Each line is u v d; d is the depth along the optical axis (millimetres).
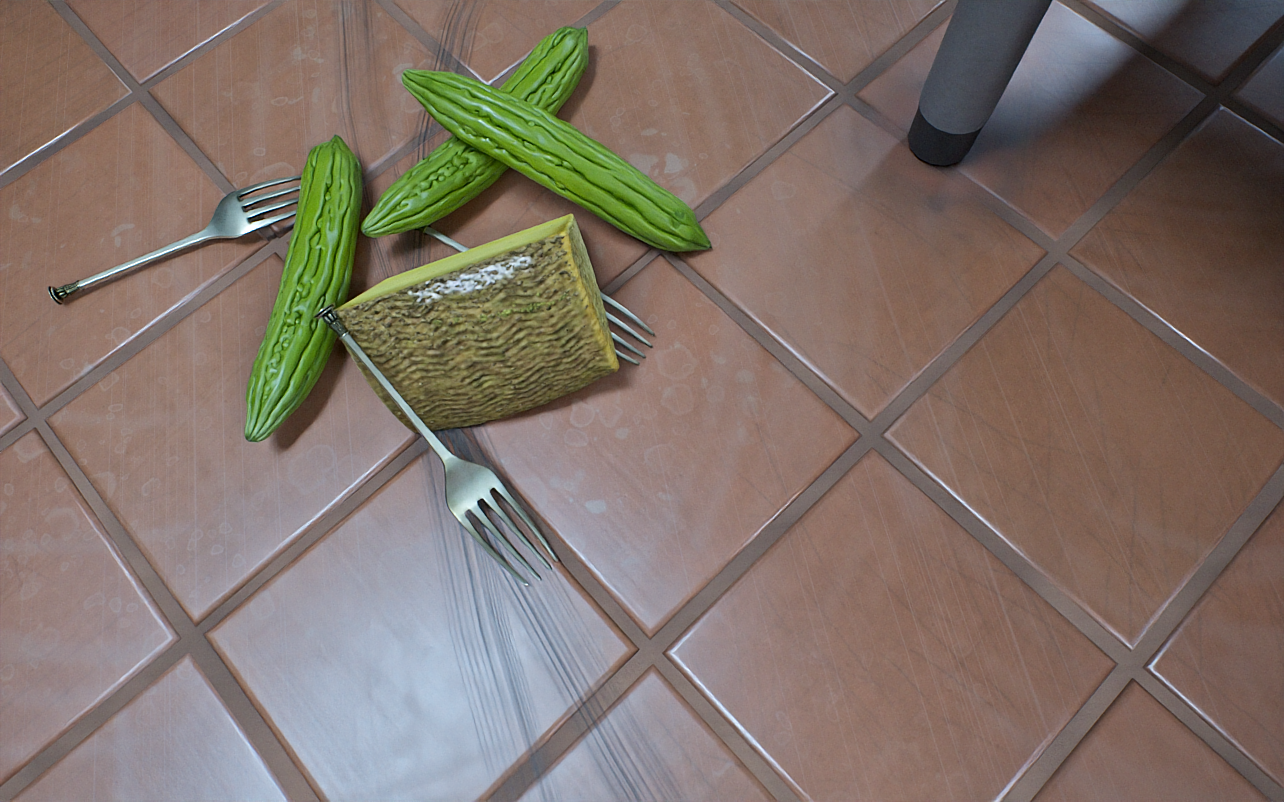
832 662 405
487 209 506
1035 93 526
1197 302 470
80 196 519
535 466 445
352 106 539
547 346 408
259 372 433
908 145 511
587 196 460
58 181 524
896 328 469
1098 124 516
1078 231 490
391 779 392
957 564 421
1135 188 498
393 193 469
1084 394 452
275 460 451
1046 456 440
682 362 465
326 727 401
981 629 409
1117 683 399
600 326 415
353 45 558
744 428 450
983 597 414
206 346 478
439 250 496
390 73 548
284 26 565
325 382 467
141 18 572
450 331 395
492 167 489
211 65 554
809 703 399
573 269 392
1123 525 425
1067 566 419
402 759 395
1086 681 399
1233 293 471
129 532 439
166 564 432
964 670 402
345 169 487
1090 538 423
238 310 486
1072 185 501
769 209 500
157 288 493
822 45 546
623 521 433
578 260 410
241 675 411
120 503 445
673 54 546
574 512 436
